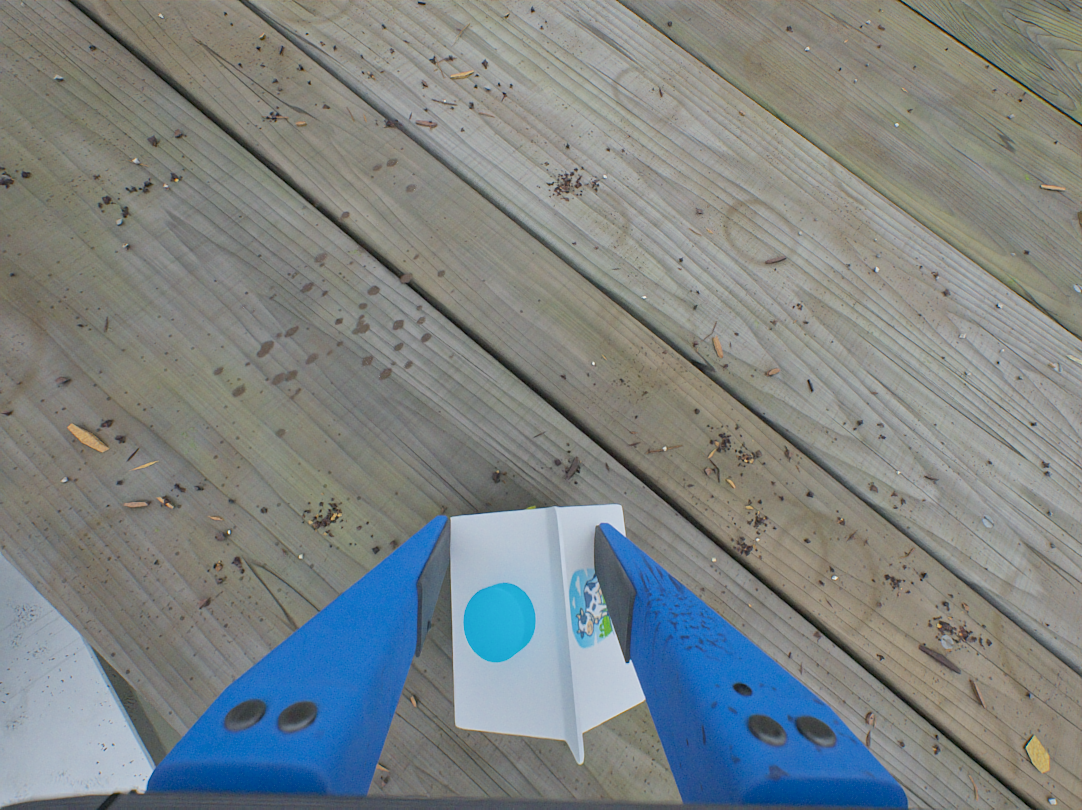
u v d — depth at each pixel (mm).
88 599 188
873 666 230
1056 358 306
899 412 275
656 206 294
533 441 236
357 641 69
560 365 251
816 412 266
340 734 54
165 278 233
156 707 182
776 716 58
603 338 260
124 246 233
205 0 290
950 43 396
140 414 212
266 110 272
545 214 279
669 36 348
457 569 135
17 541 191
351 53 295
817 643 227
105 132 252
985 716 228
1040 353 305
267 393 224
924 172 341
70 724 302
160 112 261
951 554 252
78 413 209
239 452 214
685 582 226
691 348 267
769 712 59
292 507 210
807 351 278
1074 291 327
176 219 243
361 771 60
